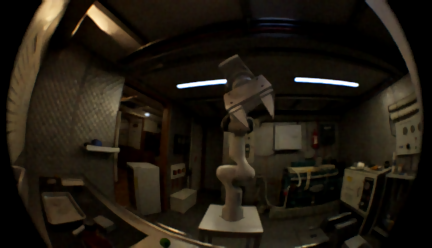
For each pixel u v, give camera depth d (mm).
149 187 1776
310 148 2348
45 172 312
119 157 4434
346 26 415
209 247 336
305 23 506
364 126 1225
